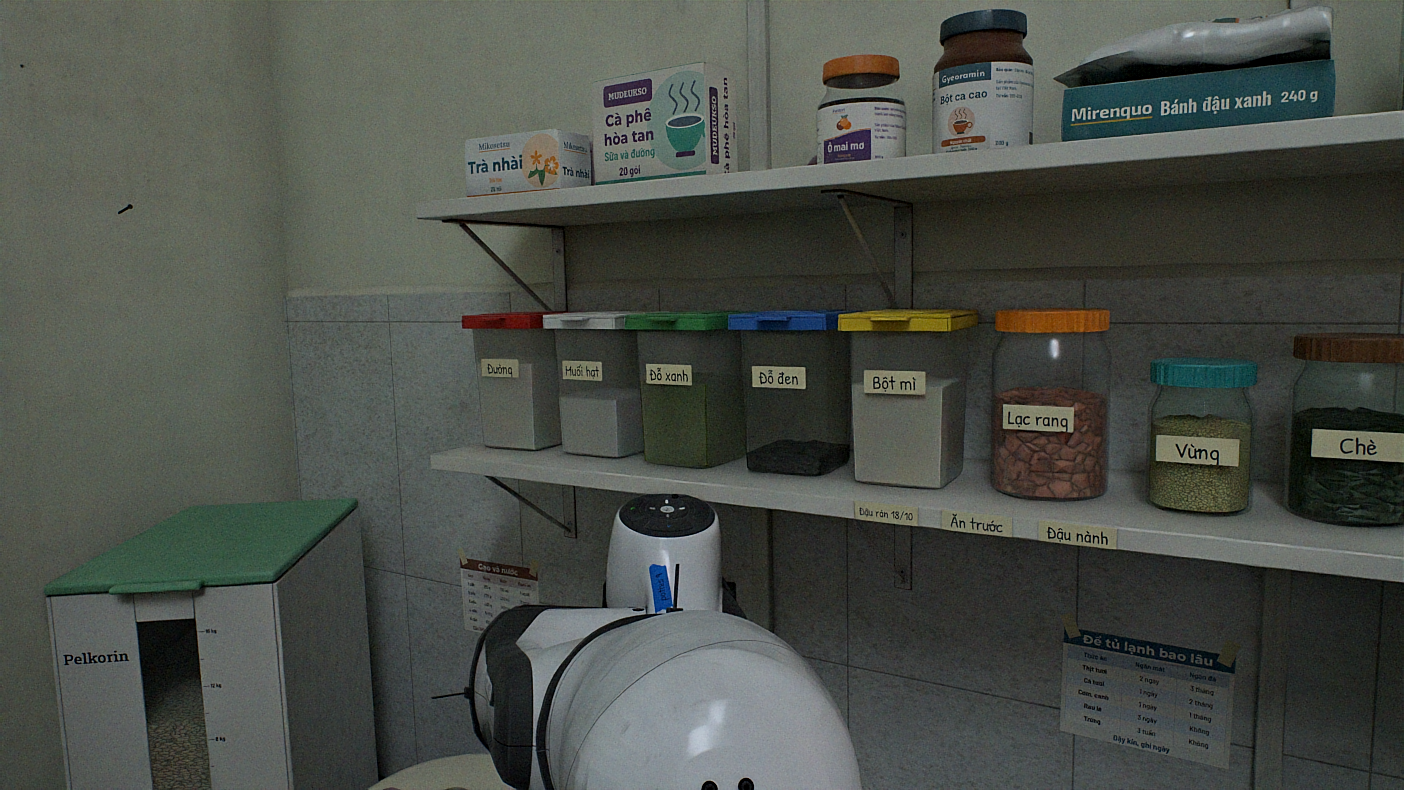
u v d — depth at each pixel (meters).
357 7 1.381
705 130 0.932
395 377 1.411
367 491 1.474
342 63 1.411
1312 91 0.649
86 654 1.009
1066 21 0.886
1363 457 0.659
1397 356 0.650
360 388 1.455
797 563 1.089
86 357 1.276
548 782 0.397
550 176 1.008
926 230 0.978
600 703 0.300
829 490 0.831
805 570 1.084
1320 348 0.675
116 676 1.016
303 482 1.557
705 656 0.293
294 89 1.475
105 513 1.306
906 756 1.044
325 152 1.454
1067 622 0.936
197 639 1.023
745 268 1.094
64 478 1.258
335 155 1.443
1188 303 0.849
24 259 1.207
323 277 1.490
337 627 1.253
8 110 1.185
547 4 1.200
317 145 1.462
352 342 1.453
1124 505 0.752
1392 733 0.804
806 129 1.035
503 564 1.336
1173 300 0.855
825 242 1.038
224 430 1.453
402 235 1.386
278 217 1.518
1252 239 0.828
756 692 0.281
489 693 0.480
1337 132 0.594
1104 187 0.846
